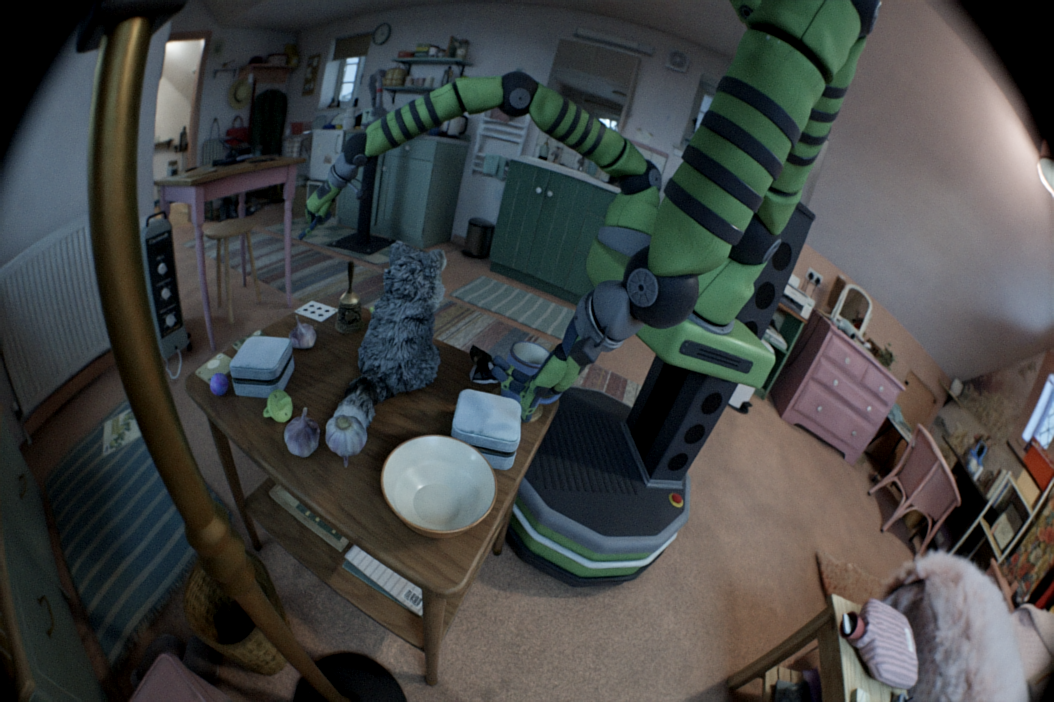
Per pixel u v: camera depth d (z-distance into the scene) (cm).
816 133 23.7
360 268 226.2
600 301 35.0
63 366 60.2
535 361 66.3
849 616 49.7
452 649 78.1
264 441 44.7
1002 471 89.6
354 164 64.5
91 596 38.3
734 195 22.5
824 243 194.4
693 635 94.3
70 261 50.3
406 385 59.9
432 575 39.2
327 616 73.7
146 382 10.3
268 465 42.2
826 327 194.5
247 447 42.9
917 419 213.2
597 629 91.2
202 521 15.9
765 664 71.0
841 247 184.8
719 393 83.6
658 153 223.4
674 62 179.1
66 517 44.1
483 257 297.3
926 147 71.5
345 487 44.2
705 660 88.1
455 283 241.5
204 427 98.1
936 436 192.4
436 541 42.7
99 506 56.2
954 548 117.3
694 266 27.5
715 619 99.8
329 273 210.5
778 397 246.8
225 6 116.5
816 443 224.1
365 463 48.1
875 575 129.2
